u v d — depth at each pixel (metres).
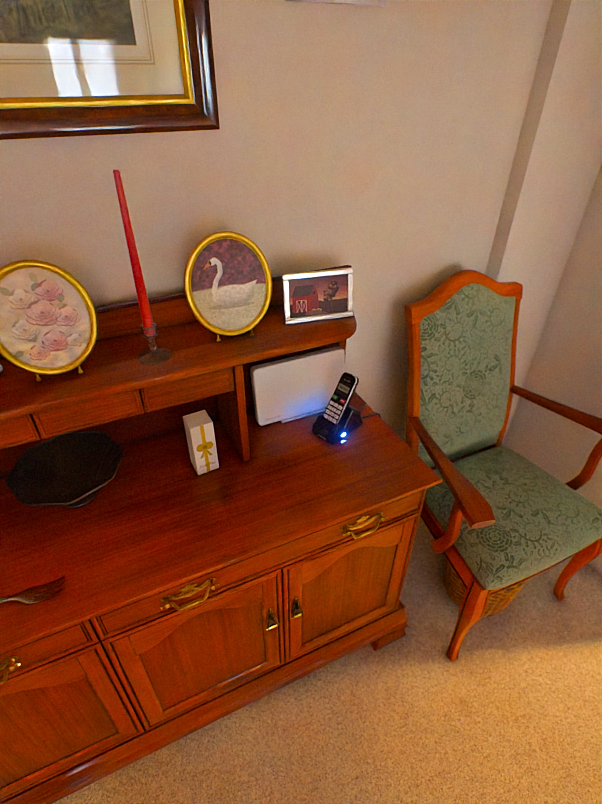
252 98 0.968
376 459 1.195
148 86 0.870
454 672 1.489
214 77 0.895
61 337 0.891
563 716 1.391
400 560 1.328
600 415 1.632
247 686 1.328
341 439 1.257
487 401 1.532
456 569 1.362
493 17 1.092
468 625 1.350
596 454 1.435
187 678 1.187
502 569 1.255
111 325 1.038
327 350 1.288
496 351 1.477
